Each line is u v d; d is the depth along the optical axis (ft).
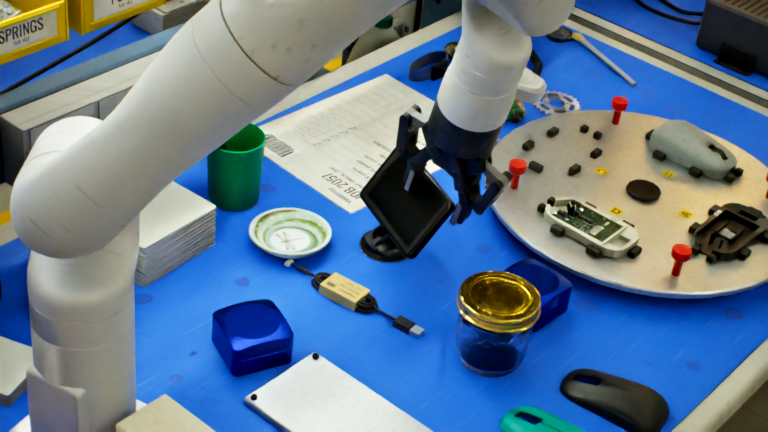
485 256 5.201
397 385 4.550
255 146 5.302
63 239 3.534
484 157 4.561
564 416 4.507
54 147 3.550
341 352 4.660
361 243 5.164
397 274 5.053
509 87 4.286
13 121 4.651
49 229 3.515
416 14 11.627
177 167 3.425
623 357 4.788
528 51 4.216
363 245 5.155
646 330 4.927
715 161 5.611
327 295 4.891
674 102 6.352
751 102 6.441
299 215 5.203
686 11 7.114
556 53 6.640
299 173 5.535
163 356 4.553
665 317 5.001
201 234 4.995
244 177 5.180
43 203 3.478
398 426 4.353
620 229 5.190
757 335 4.968
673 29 6.989
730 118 6.280
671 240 5.232
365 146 5.755
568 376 4.664
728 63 6.706
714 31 6.722
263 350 4.485
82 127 3.632
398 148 4.798
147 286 4.848
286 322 4.563
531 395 4.576
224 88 3.248
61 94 4.828
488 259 5.187
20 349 4.434
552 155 5.657
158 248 4.807
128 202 3.474
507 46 4.179
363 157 5.682
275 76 3.233
